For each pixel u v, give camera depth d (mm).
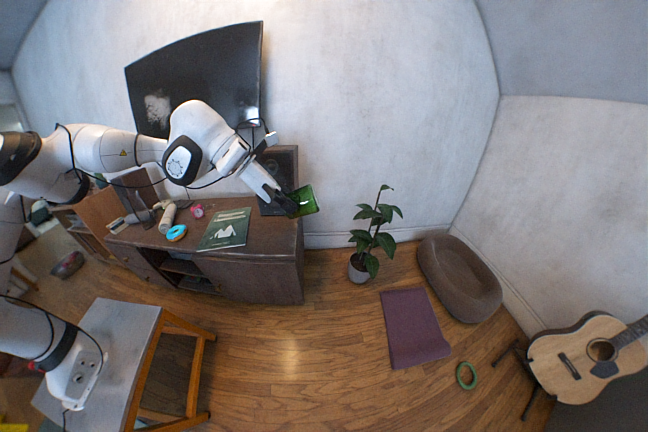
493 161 732
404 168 845
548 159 302
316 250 1114
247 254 398
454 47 363
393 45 406
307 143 696
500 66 338
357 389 350
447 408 198
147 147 159
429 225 1214
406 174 872
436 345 454
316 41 388
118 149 94
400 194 959
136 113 272
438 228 1245
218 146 201
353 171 822
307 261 1012
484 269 729
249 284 477
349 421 231
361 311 707
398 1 241
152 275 414
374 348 518
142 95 242
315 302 745
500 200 710
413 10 264
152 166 524
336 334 588
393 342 529
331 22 330
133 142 122
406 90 559
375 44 408
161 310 223
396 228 1154
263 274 442
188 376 241
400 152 780
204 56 271
